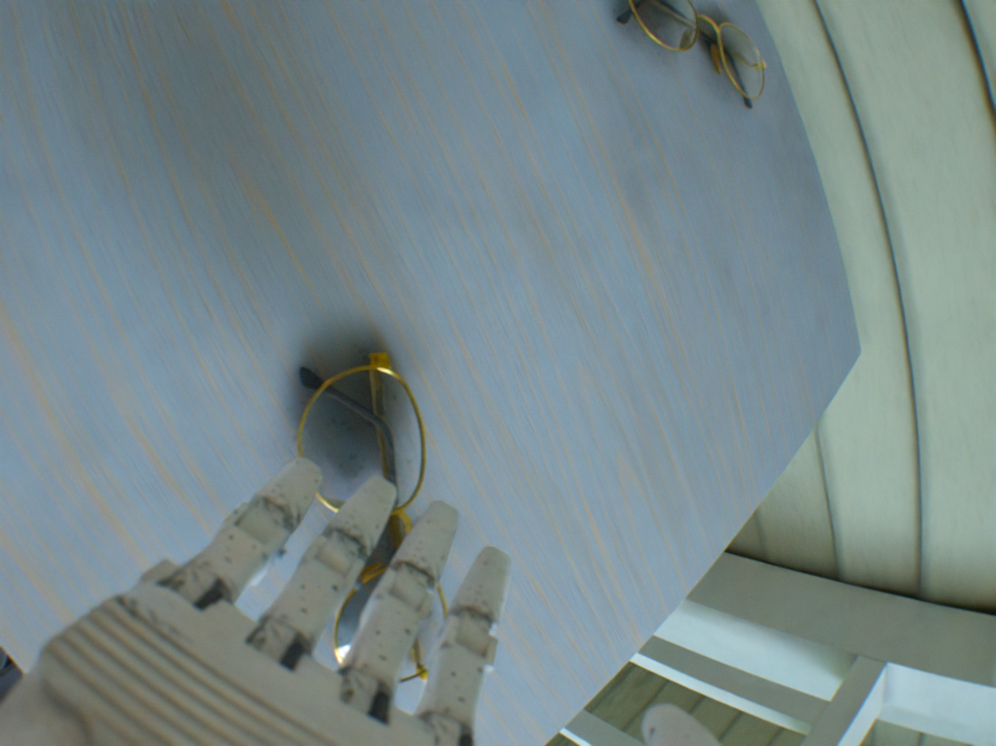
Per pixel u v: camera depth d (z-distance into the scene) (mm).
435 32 239
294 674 102
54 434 166
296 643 116
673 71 325
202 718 70
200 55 186
